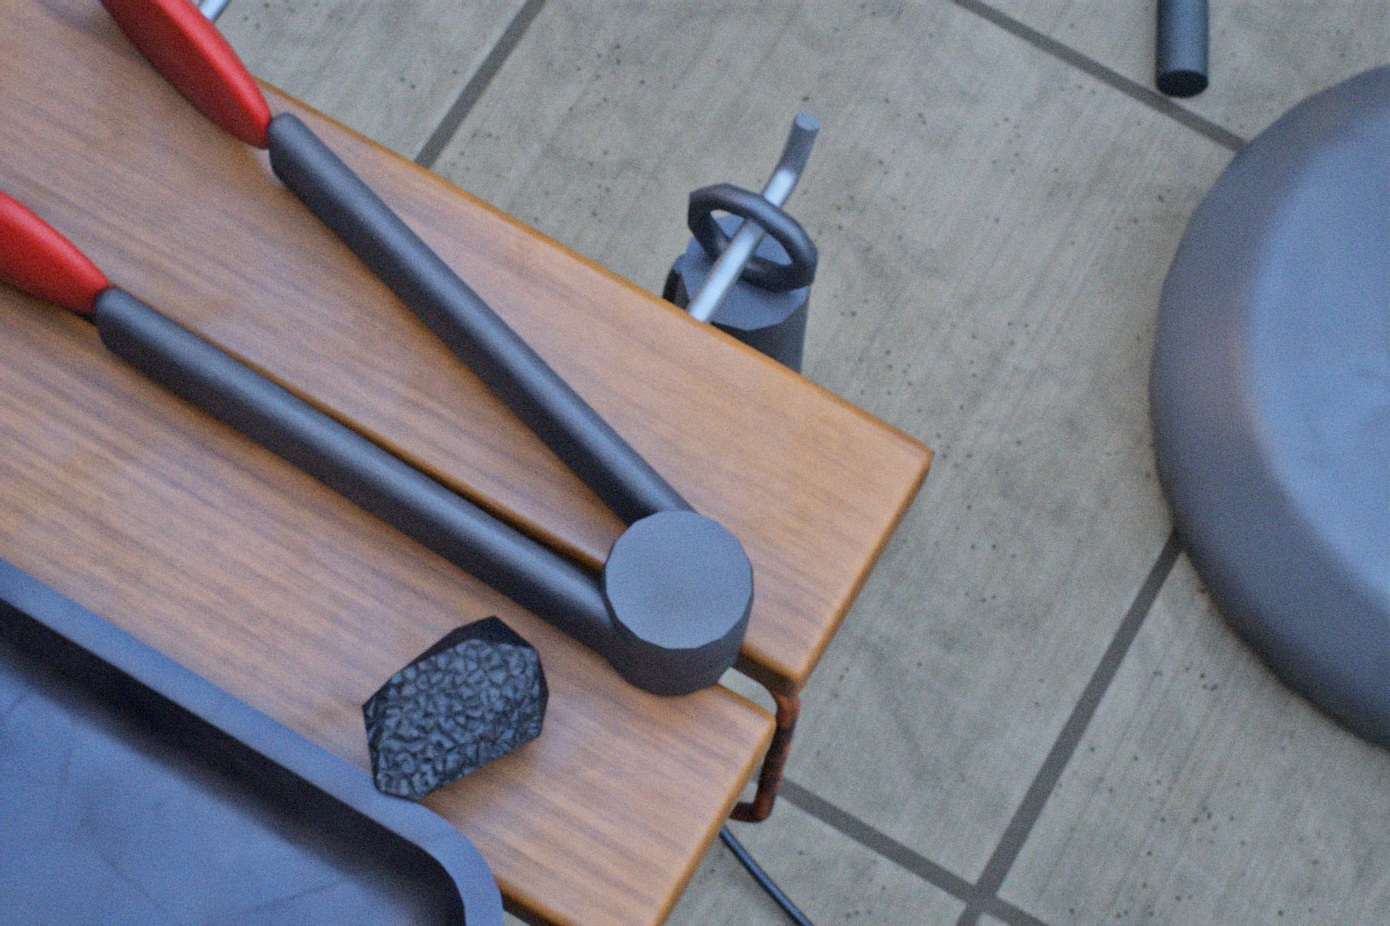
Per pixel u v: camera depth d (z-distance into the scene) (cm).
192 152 73.7
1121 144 172.1
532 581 67.4
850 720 158.3
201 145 73.7
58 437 70.6
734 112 171.1
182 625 69.1
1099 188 170.9
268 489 70.5
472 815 67.9
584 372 72.2
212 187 73.3
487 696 66.4
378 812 65.8
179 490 70.4
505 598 69.9
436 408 71.6
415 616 69.6
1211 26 175.6
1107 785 157.9
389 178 73.8
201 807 67.5
